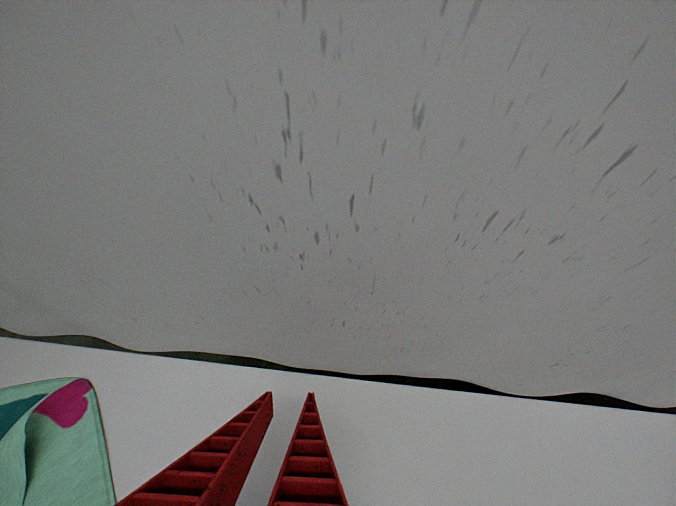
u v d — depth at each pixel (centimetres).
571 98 5.9
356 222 9.0
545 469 20.1
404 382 90.7
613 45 5.1
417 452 20.4
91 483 17.9
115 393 22.3
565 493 19.1
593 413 23.2
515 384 22.0
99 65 6.0
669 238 9.0
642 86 5.7
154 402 21.9
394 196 8.0
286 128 6.6
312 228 9.4
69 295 16.6
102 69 6.1
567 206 8.3
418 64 5.3
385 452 20.3
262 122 6.5
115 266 14.0
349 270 11.3
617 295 11.6
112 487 17.9
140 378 23.3
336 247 10.2
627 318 12.5
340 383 23.9
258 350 22.8
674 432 22.4
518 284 11.8
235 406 22.1
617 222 8.6
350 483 18.9
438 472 19.6
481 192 8.0
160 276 14.3
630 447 21.4
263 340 20.1
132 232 11.4
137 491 9.0
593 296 12.0
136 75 6.0
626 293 11.4
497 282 11.8
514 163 7.2
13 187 10.1
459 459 20.3
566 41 5.1
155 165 8.1
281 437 20.7
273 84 5.8
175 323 20.0
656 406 23.5
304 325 16.5
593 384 20.8
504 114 6.1
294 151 7.1
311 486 9.4
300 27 5.0
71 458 18.8
